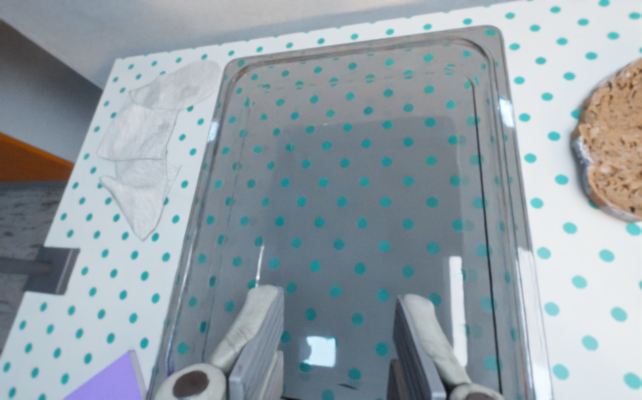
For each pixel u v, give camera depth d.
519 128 0.321
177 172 0.410
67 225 0.428
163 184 0.404
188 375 0.076
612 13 0.339
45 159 1.160
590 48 0.331
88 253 0.402
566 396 0.240
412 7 0.452
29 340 0.379
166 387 0.073
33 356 0.370
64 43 0.574
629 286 0.254
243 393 0.079
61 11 0.506
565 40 0.341
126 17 0.508
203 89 0.450
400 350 0.108
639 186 0.265
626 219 0.262
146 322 0.349
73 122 1.232
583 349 0.247
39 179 1.406
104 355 0.348
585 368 0.243
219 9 0.480
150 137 0.440
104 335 0.356
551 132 0.311
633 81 0.297
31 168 1.270
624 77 0.299
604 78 0.317
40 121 1.121
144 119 0.449
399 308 0.114
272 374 0.116
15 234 1.493
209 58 0.474
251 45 0.461
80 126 1.258
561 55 0.337
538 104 0.324
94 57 0.604
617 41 0.327
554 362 0.249
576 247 0.272
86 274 0.392
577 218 0.280
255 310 0.105
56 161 1.172
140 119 0.449
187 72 0.471
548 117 0.317
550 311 0.261
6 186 1.591
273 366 0.120
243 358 0.084
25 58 1.079
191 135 0.429
